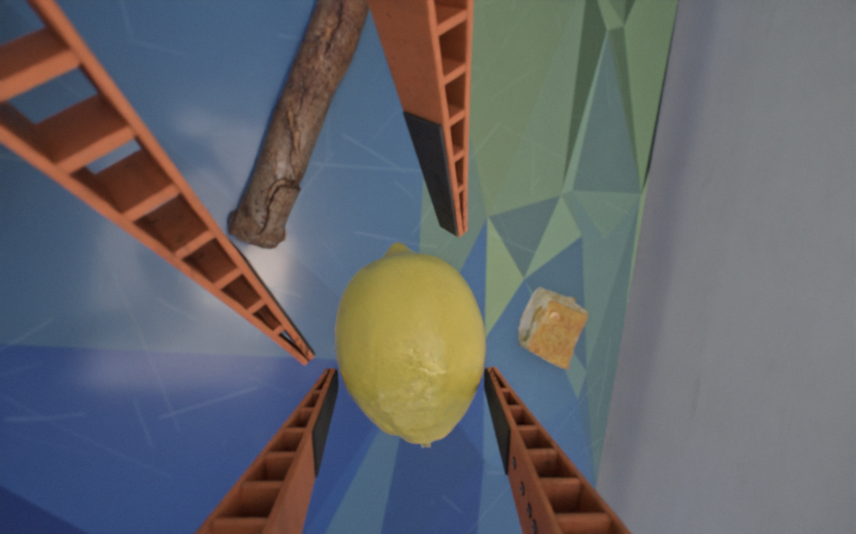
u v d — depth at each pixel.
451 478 0.646
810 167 0.649
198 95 0.450
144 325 0.453
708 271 0.760
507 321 0.656
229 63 0.459
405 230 0.568
